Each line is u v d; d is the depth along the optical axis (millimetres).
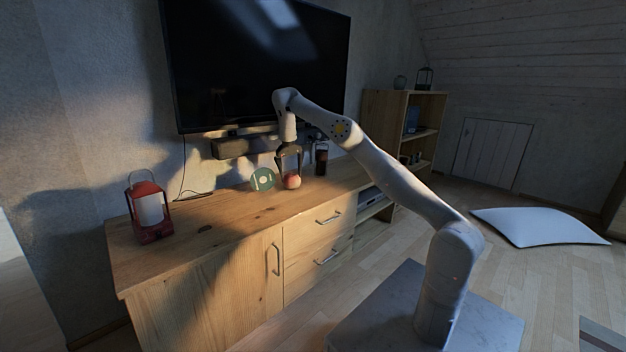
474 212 1928
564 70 1668
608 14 1264
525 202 2220
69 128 715
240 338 875
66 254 793
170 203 935
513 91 2059
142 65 795
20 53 610
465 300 727
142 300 587
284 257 920
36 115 661
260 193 1048
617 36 1333
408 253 1482
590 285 1266
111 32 720
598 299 1178
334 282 1245
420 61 2142
